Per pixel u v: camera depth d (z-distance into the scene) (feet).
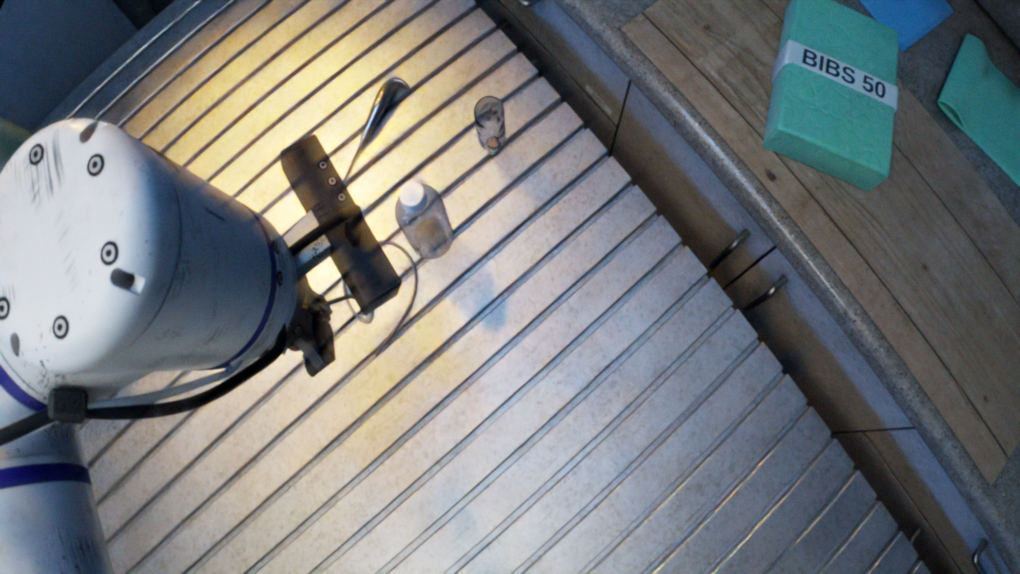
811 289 2.092
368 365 2.247
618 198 2.432
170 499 2.129
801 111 1.960
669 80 2.186
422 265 2.340
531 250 2.344
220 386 0.935
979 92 2.157
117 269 0.585
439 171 2.431
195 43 2.637
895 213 2.040
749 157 2.098
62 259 0.576
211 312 0.779
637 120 2.605
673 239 2.345
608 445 2.163
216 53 2.615
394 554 2.081
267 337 1.027
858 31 2.047
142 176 0.606
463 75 2.540
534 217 2.418
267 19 2.652
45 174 0.583
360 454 2.169
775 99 2.040
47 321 0.569
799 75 1.996
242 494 2.135
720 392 2.200
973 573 2.191
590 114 2.993
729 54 2.205
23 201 0.579
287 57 2.591
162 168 0.662
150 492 2.135
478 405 2.206
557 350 2.249
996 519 1.774
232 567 2.068
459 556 2.078
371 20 2.626
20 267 0.573
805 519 2.078
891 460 2.367
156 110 2.551
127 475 2.178
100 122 0.615
